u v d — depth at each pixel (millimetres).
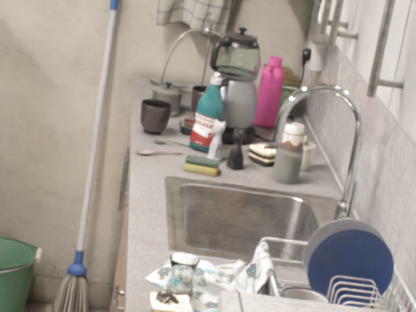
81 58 3985
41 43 3962
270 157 3192
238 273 2330
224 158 3211
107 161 4099
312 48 3619
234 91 3326
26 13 3929
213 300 2257
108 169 4108
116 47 3980
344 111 3220
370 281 2221
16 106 4023
